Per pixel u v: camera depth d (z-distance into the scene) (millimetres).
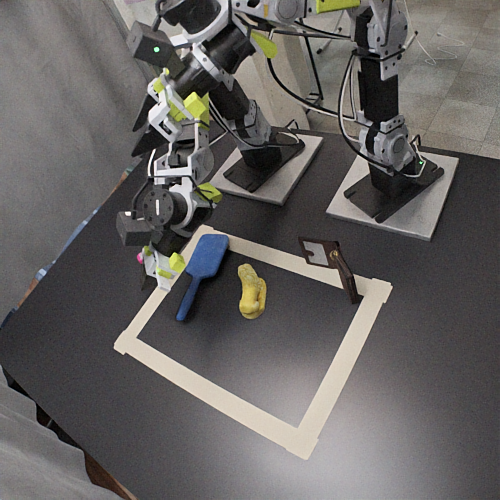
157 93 617
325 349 768
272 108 1788
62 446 742
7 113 1011
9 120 1022
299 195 1039
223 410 760
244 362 809
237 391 776
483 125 1949
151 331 936
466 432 585
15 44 978
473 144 1897
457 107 2093
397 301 774
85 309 1053
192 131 749
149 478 719
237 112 953
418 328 726
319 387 725
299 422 698
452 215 844
